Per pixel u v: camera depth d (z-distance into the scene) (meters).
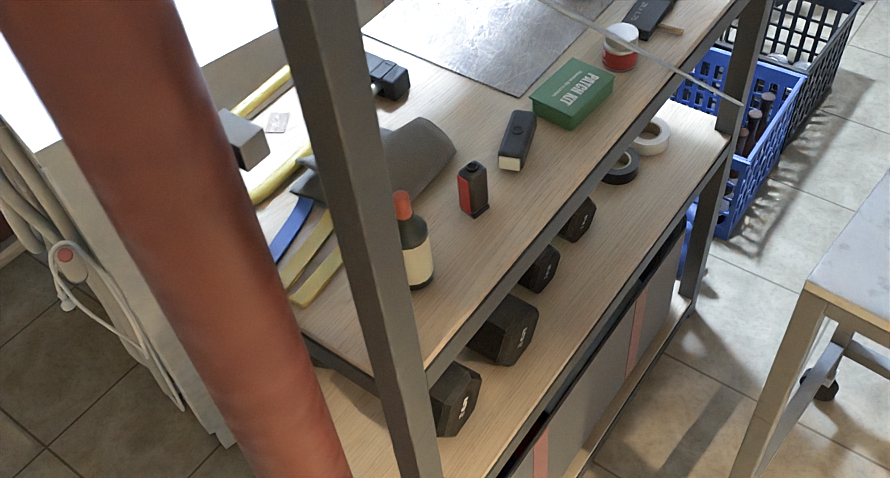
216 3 1.321
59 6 0.421
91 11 0.428
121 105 0.470
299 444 0.788
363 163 0.573
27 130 1.155
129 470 1.779
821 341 1.855
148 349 1.653
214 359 0.662
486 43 1.115
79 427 1.854
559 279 1.318
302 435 0.783
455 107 1.042
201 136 0.520
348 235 0.631
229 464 1.769
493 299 0.879
